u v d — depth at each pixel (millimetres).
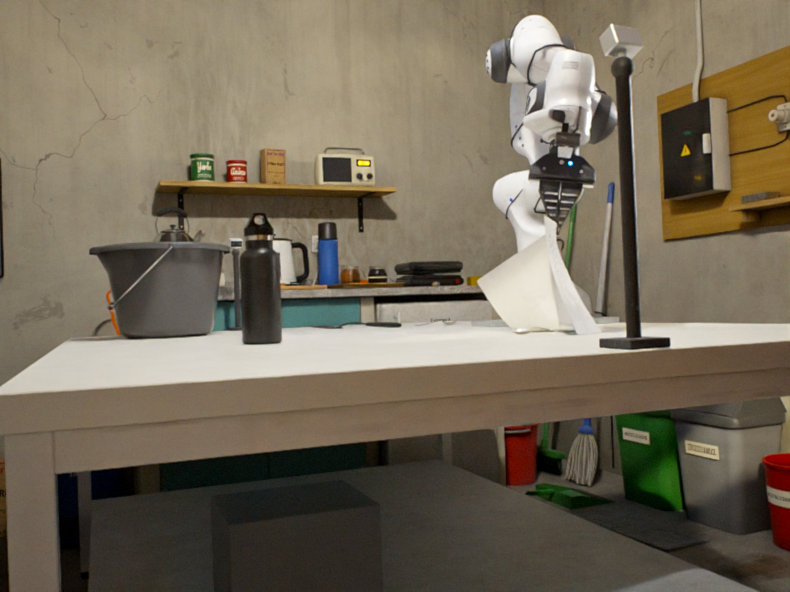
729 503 2498
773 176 2585
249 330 1361
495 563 1643
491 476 3014
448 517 2014
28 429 619
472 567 1623
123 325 1932
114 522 2081
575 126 1367
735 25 2736
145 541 1895
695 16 2888
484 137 3695
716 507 2552
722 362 897
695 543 2399
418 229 3542
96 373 798
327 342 1349
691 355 880
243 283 1369
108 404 643
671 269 3072
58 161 2945
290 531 1273
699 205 2899
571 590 1473
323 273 3199
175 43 3132
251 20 3260
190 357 1033
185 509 2194
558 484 3273
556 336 1257
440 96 3607
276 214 3279
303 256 3109
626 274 895
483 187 3685
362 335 1634
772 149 2585
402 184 3517
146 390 655
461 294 3311
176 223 3113
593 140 1509
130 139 3052
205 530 1974
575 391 830
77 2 2988
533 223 1910
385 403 747
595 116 1474
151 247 1852
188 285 1916
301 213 3323
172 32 3128
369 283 2933
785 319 2578
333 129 3392
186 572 1656
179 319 1914
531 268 1424
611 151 3396
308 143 3344
